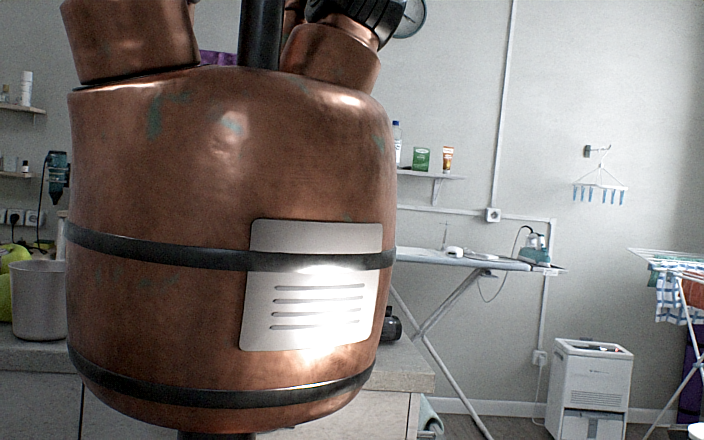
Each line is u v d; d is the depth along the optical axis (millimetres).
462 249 3316
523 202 3606
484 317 3620
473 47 3517
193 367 624
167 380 629
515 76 3556
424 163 3321
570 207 3642
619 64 3626
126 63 680
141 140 628
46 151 3278
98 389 680
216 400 631
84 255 672
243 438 792
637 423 3752
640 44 3633
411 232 3538
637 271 3716
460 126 3535
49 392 1110
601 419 3260
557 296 3666
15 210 3229
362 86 868
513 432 3421
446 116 3522
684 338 3778
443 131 3525
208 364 624
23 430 1108
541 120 3590
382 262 722
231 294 617
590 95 3616
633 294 3722
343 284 671
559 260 3654
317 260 646
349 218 672
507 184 3589
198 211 610
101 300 650
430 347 3248
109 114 659
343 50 845
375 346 762
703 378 2878
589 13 3586
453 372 3618
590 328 3702
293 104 639
